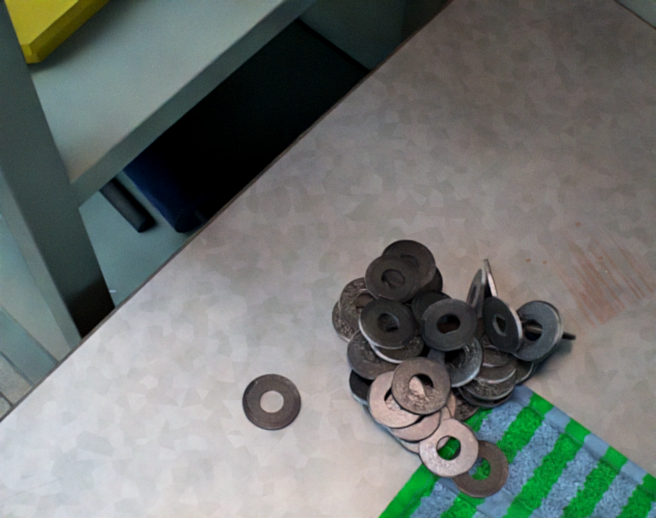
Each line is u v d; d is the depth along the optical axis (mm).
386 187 734
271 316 694
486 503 643
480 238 719
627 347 690
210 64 678
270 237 717
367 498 648
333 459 657
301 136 749
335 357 684
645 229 725
